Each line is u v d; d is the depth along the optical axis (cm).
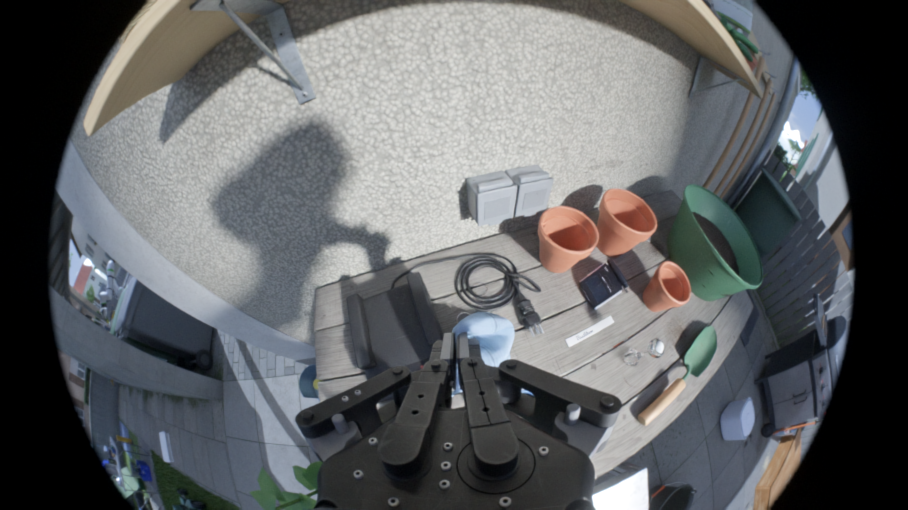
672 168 49.2
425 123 28.0
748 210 70.1
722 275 25.4
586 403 6.1
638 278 41.8
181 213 20.5
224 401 99.8
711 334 28.4
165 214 18.2
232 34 7.5
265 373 116.0
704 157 47.1
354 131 25.7
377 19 14.3
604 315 38.7
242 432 87.8
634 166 45.2
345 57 17.1
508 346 15.7
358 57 17.7
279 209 30.7
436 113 27.1
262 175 24.8
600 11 13.9
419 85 23.1
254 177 24.4
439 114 27.3
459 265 49.0
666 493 36.2
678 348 30.9
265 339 66.5
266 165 24.0
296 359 92.0
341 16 12.5
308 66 16.2
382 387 8.6
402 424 5.8
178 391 68.0
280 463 79.5
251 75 13.3
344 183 31.9
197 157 16.5
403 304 39.7
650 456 63.4
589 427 5.6
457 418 6.7
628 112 30.9
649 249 45.5
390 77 21.1
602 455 24.0
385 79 21.2
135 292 50.5
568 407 6.2
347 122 24.3
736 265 28.7
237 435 85.4
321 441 5.8
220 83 11.5
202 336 118.2
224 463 67.2
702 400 69.0
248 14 5.8
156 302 72.4
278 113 19.2
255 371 116.9
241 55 10.5
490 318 14.7
